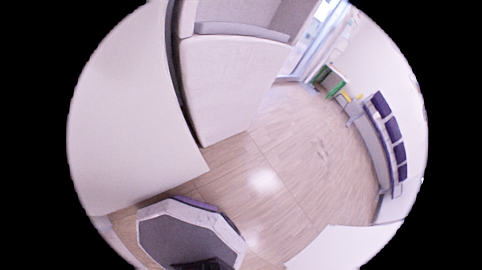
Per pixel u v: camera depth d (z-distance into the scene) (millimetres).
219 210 494
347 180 794
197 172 388
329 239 371
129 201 214
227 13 127
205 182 547
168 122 90
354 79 1035
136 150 85
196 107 288
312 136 895
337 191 710
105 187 65
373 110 969
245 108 455
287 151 759
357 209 661
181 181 386
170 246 170
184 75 179
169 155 147
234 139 703
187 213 285
